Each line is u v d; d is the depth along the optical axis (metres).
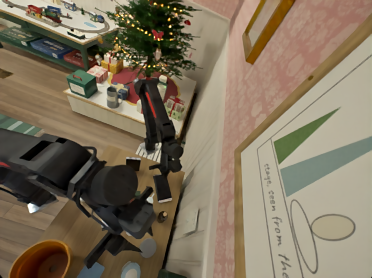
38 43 2.155
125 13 1.665
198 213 0.494
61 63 2.159
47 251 0.490
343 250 0.122
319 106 0.193
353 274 0.111
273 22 0.428
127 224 0.233
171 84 2.427
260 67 0.451
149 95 0.645
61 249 0.503
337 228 0.131
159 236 0.651
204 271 0.296
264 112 0.336
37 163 0.206
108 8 2.311
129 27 1.444
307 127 0.199
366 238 0.112
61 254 0.523
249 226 0.234
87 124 1.858
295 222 0.167
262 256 0.192
